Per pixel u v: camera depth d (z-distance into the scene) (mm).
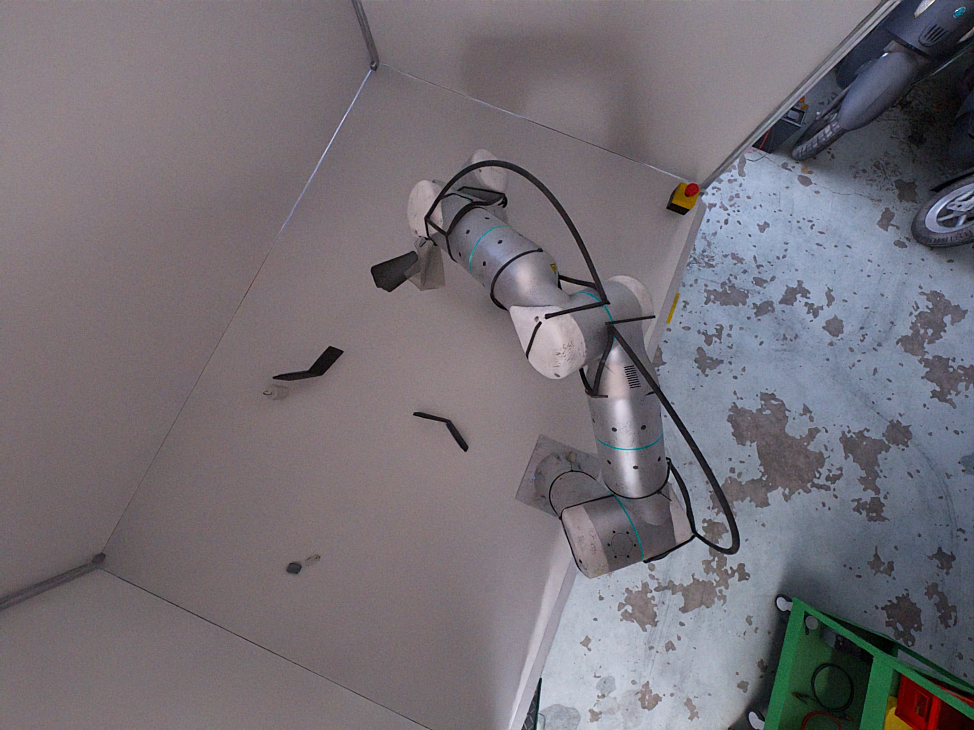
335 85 1008
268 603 880
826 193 2061
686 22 709
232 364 972
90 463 776
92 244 623
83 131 555
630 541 503
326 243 1029
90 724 599
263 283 1009
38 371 623
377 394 963
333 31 927
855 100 1658
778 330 1930
